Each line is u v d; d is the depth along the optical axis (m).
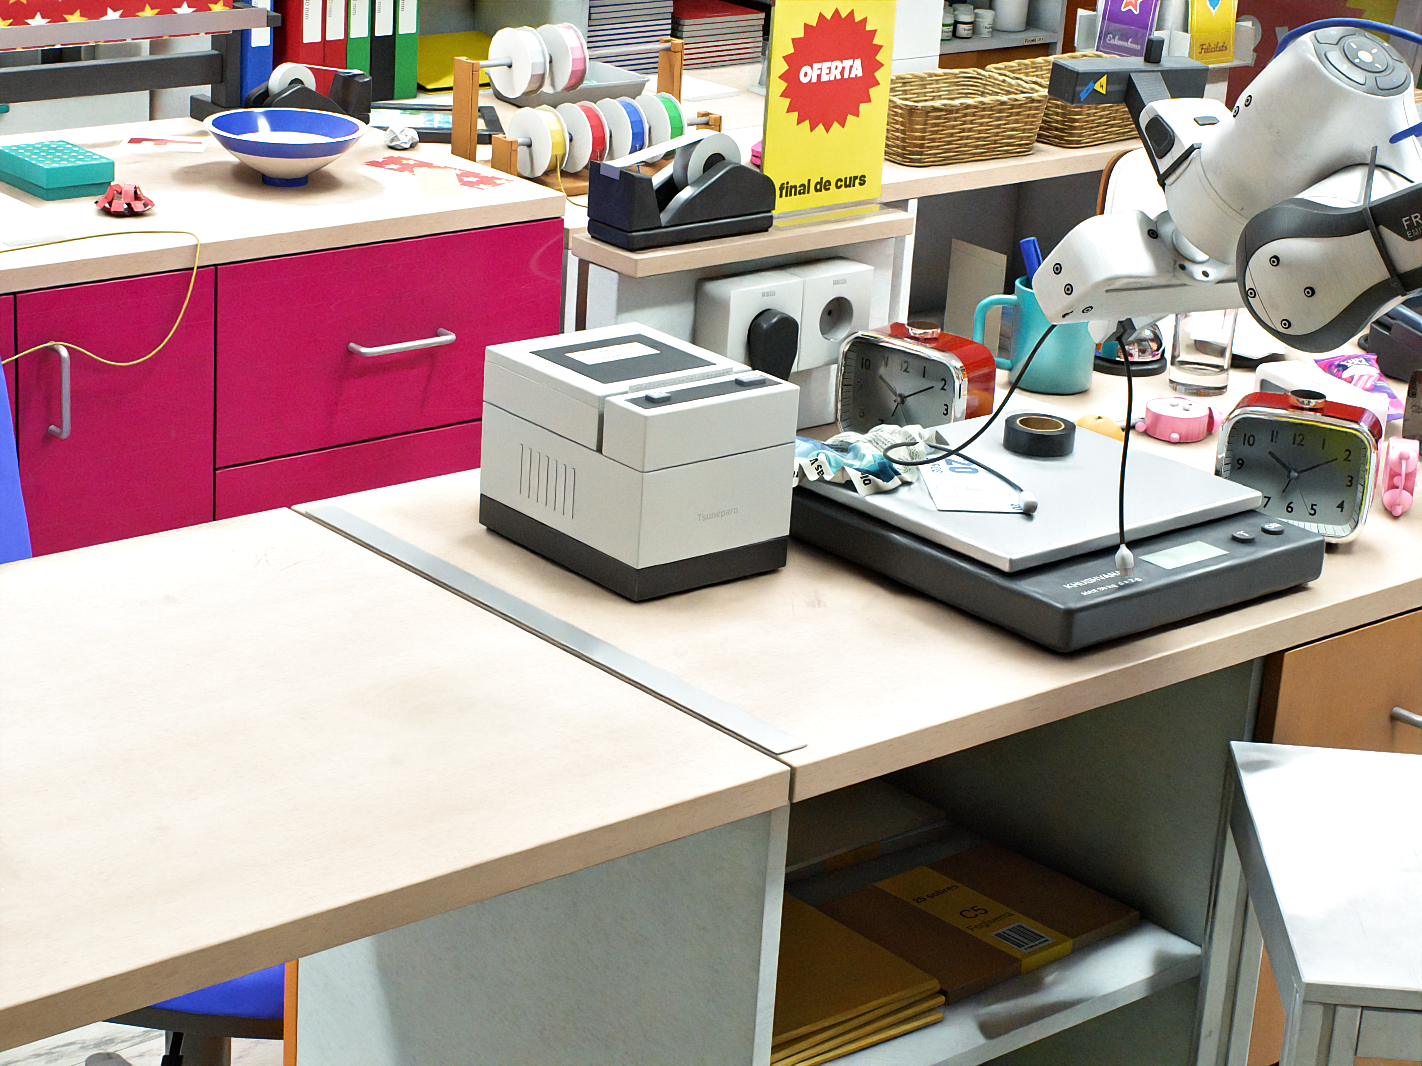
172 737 1.977
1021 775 2.556
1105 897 2.478
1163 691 2.417
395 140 3.852
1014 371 2.847
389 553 2.321
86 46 4.588
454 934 2.342
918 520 2.290
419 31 5.920
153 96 5.430
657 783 1.956
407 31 5.516
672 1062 2.157
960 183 4.176
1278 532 2.357
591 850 1.892
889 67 2.650
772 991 2.078
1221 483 2.416
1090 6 7.210
